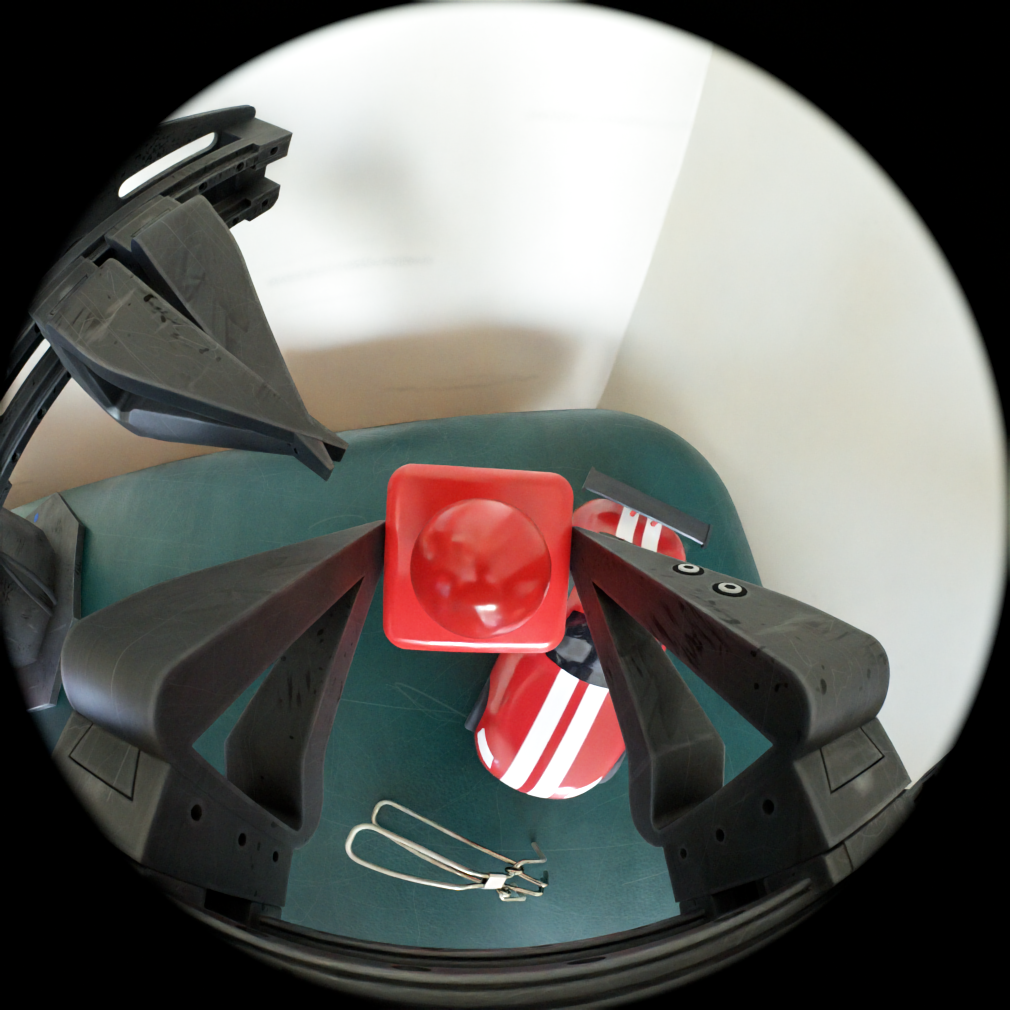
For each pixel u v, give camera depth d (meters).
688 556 0.215
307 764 0.051
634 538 0.175
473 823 0.145
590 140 0.242
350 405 0.536
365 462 0.233
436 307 0.414
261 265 0.305
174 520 0.205
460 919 0.116
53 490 0.471
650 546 0.174
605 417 0.267
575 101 0.203
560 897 0.124
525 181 0.284
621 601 0.071
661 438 0.258
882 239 0.103
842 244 0.136
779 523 0.261
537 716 0.138
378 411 0.560
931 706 0.100
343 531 0.081
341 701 0.169
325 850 0.129
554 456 0.242
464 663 0.183
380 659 0.181
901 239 0.089
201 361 0.057
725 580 0.057
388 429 0.256
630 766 0.062
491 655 0.186
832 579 0.204
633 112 0.209
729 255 0.251
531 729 0.136
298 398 0.074
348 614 0.074
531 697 0.141
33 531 0.151
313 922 0.103
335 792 0.146
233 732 0.050
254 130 0.062
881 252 0.109
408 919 0.113
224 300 0.058
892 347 0.128
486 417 0.266
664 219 0.322
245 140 0.061
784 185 0.158
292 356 0.430
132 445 0.468
